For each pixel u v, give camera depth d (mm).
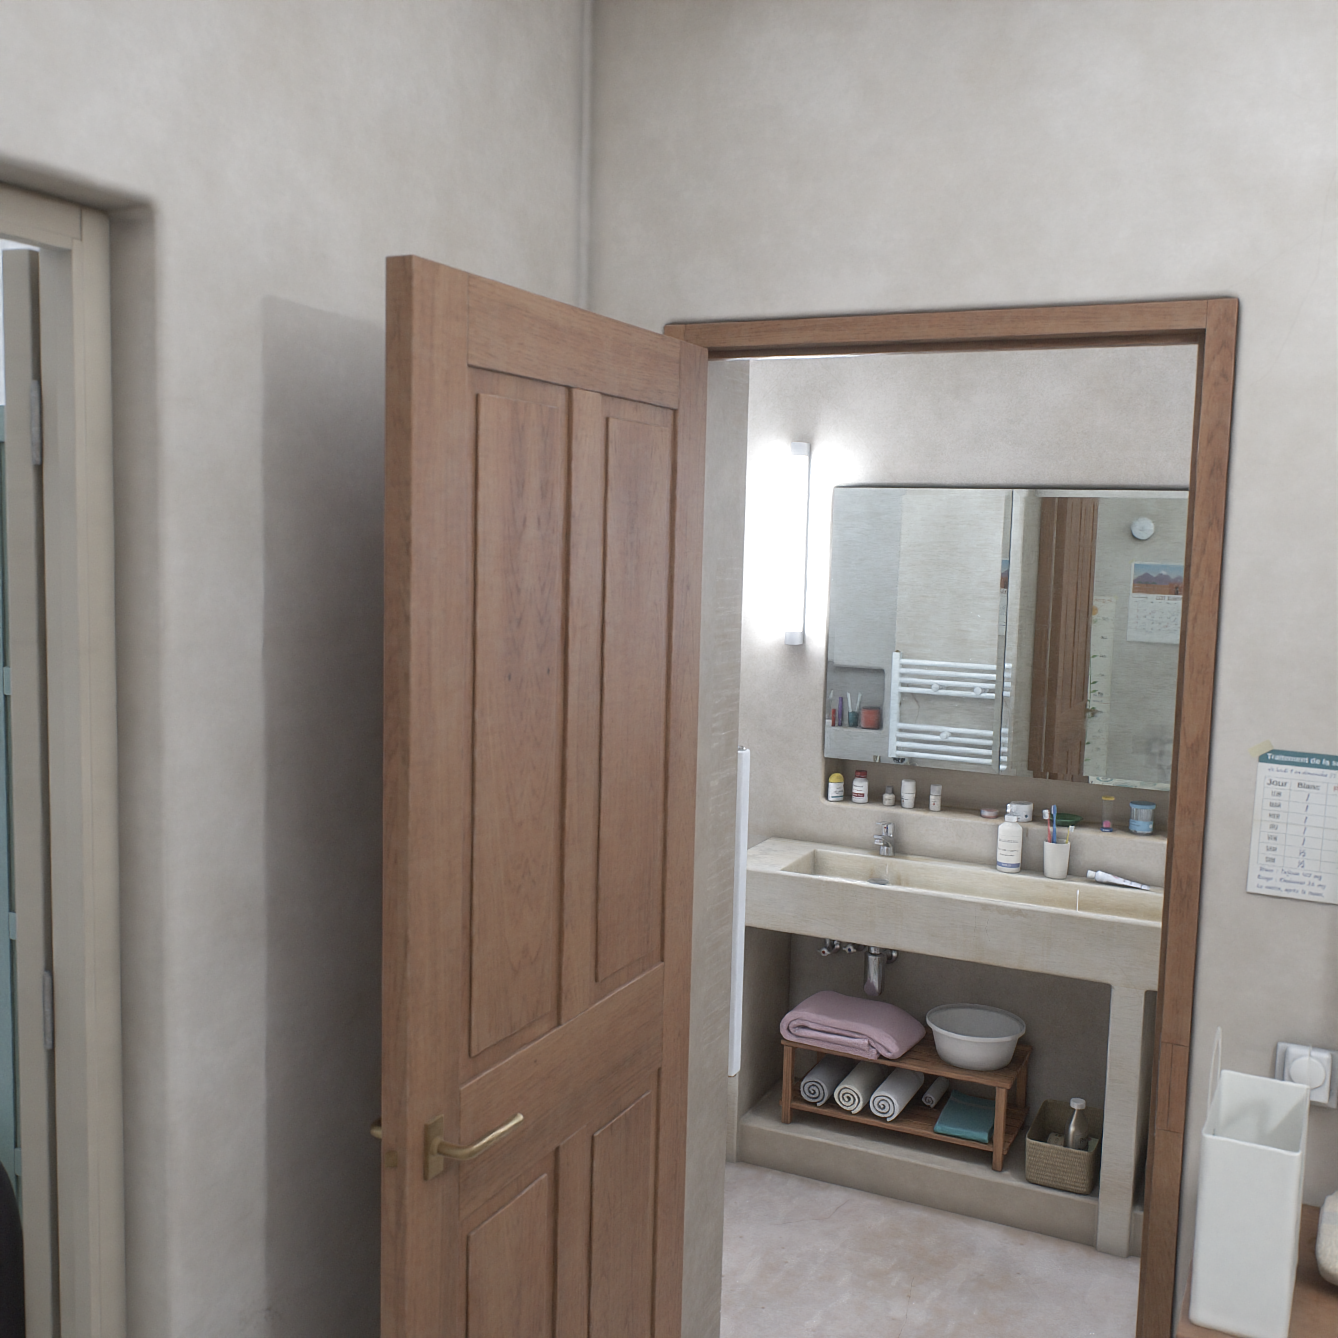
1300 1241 1858
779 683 4162
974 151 2056
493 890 1775
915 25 2080
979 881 3855
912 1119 3805
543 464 1817
